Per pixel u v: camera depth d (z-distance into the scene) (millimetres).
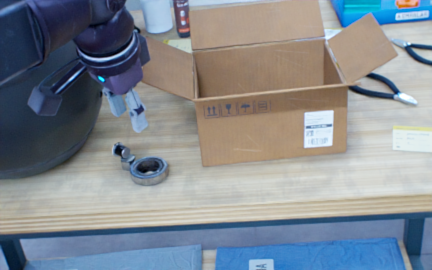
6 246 1702
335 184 832
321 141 875
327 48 934
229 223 909
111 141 969
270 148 879
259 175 864
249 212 827
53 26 566
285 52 962
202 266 1689
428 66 1071
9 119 801
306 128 863
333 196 812
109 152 945
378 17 1212
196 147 934
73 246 2133
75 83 850
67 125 854
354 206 817
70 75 689
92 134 991
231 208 824
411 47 1130
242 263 1664
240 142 872
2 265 2089
